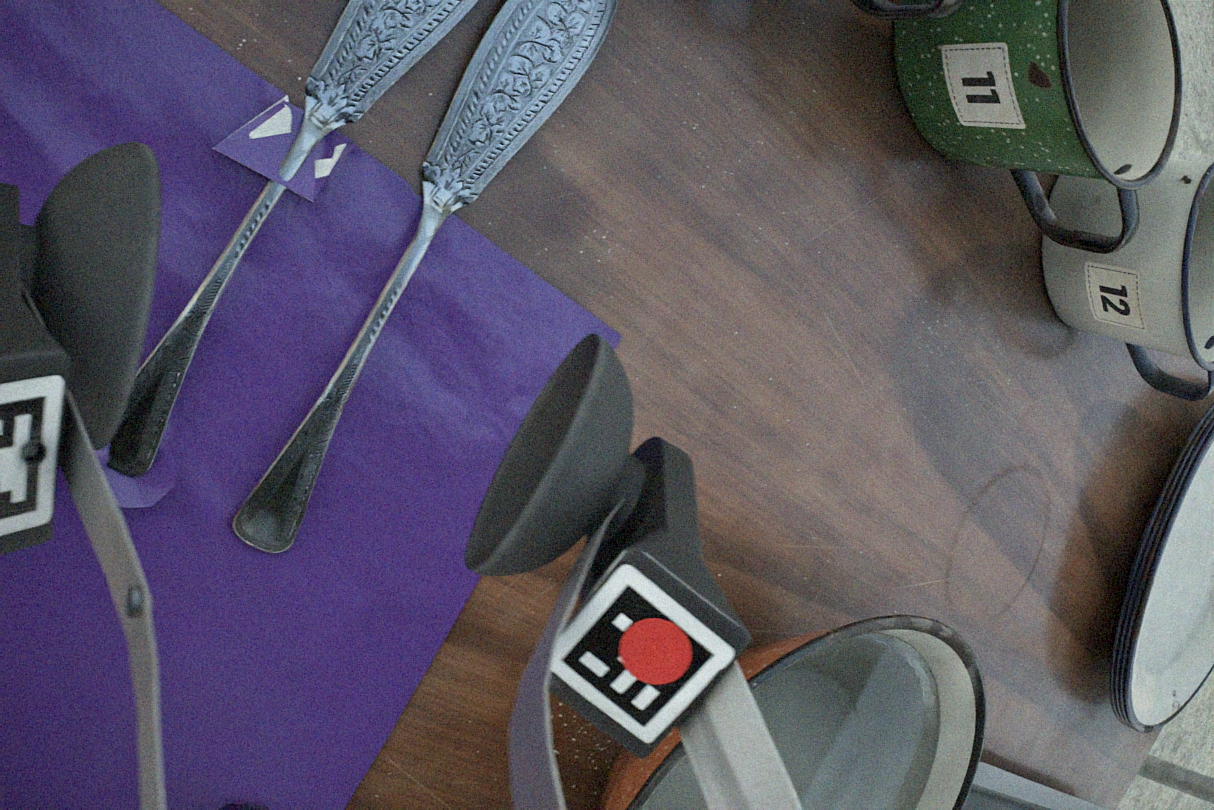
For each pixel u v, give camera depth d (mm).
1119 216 329
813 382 315
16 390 72
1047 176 363
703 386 293
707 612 110
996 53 261
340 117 220
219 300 214
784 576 329
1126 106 297
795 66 285
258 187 213
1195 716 2611
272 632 237
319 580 242
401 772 267
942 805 334
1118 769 565
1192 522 489
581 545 283
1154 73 285
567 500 122
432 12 221
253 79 206
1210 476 491
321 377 232
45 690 205
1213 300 358
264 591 234
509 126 239
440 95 232
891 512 351
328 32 213
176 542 219
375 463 244
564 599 114
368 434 241
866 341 324
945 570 378
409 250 230
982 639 408
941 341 345
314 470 231
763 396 306
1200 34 1727
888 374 334
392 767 266
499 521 150
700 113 271
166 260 205
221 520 225
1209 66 1769
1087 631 469
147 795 60
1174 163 322
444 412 251
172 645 223
